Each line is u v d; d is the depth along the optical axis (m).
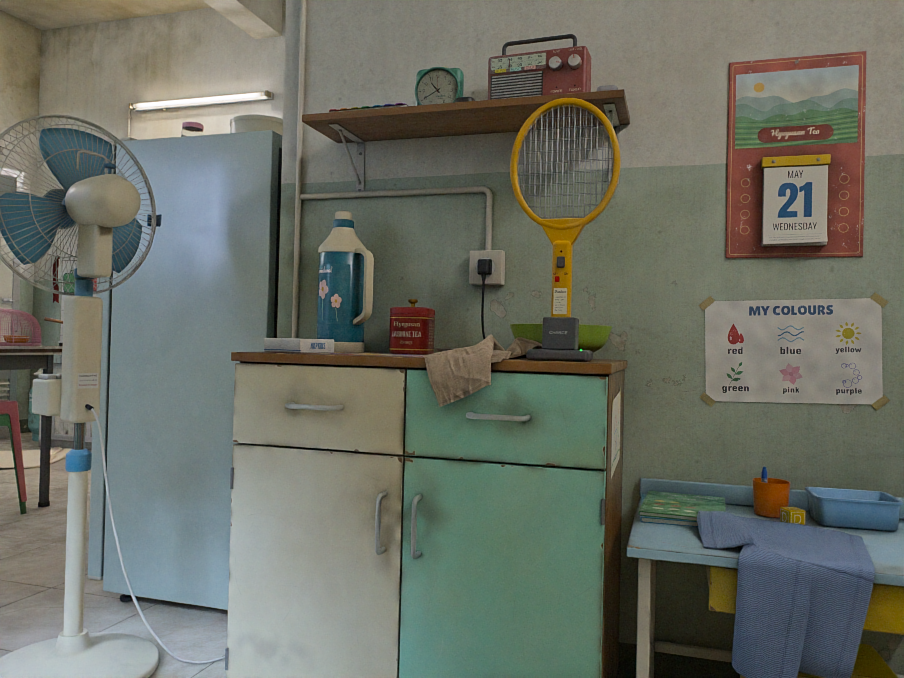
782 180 1.613
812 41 1.621
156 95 5.615
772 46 1.646
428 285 1.881
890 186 1.570
